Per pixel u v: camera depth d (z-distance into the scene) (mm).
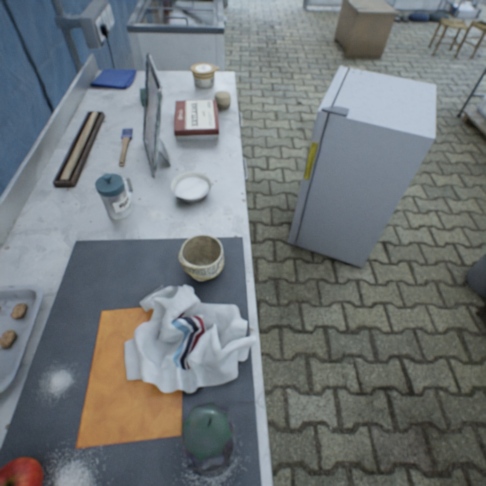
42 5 1498
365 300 1684
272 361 1462
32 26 1407
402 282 1770
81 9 1928
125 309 660
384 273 1801
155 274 720
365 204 1485
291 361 1467
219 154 1061
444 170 2442
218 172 1000
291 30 4347
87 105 1233
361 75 1487
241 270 736
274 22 4535
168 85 1366
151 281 708
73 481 477
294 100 3074
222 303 679
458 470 1219
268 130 2715
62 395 552
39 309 680
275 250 1883
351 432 1291
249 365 598
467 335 1577
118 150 1054
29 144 1363
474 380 1438
